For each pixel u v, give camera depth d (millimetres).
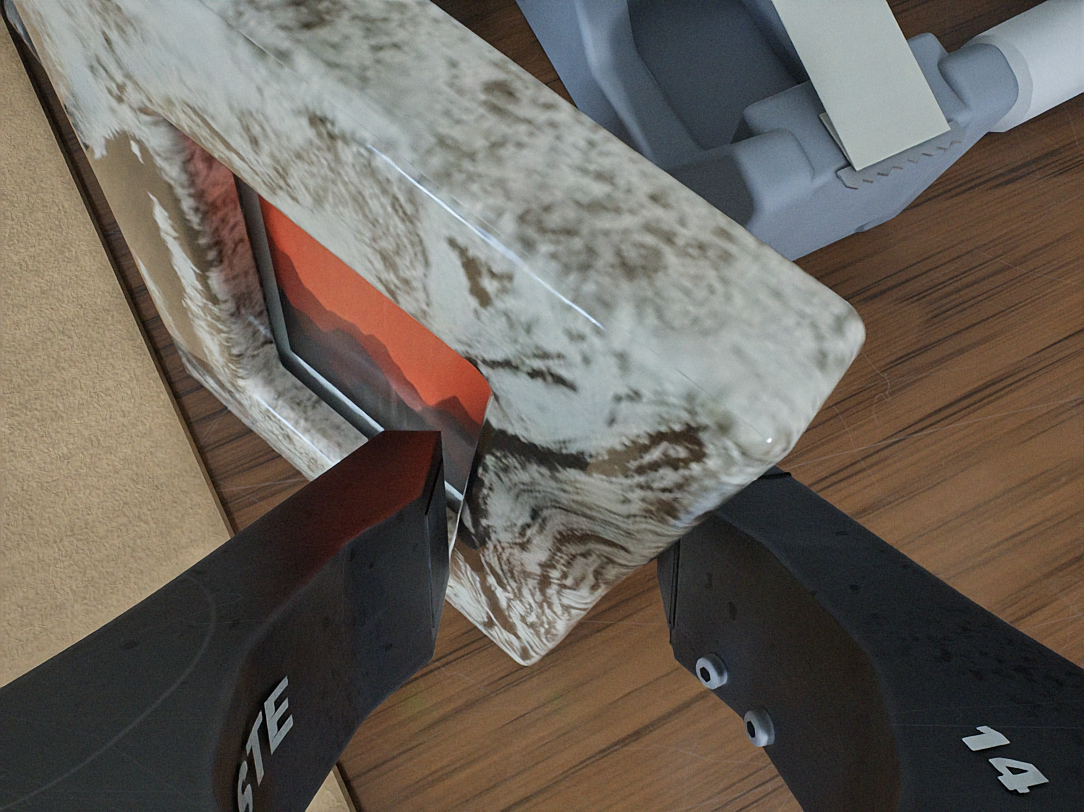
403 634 103
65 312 172
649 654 158
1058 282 183
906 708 65
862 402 174
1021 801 57
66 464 162
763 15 180
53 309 172
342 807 145
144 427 165
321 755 89
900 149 134
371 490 101
